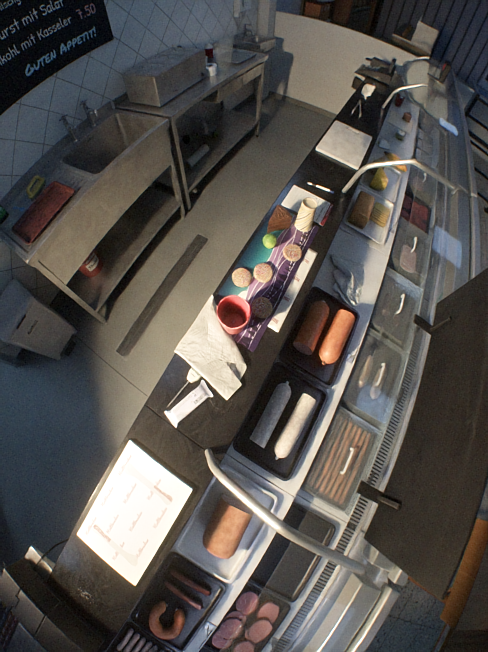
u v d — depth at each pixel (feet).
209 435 2.367
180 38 4.671
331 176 3.486
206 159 6.773
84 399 5.340
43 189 3.715
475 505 0.649
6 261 4.170
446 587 0.551
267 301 2.750
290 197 3.301
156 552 2.003
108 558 1.922
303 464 2.882
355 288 3.598
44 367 5.576
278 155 7.856
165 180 6.506
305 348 3.118
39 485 4.666
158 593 2.358
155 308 6.287
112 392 5.398
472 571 2.076
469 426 0.887
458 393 1.062
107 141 4.707
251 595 2.576
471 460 0.784
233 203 7.086
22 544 4.150
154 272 6.359
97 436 5.084
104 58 3.567
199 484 2.221
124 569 1.894
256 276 2.851
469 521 0.635
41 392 5.374
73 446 4.996
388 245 3.903
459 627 1.725
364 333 3.402
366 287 3.635
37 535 4.270
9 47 1.951
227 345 2.572
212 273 6.320
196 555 2.533
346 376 3.215
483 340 1.012
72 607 1.734
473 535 2.406
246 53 5.501
